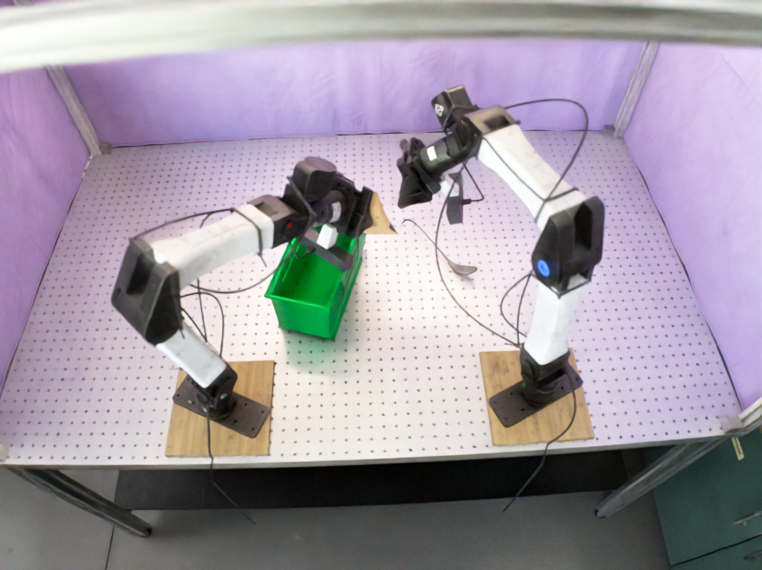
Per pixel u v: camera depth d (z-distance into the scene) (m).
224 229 0.789
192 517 1.754
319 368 1.139
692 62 1.187
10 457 1.023
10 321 1.150
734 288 1.089
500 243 1.330
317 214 0.917
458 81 1.436
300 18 0.327
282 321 1.159
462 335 1.182
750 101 0.997
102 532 1.720
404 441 1.047
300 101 1.471
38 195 1.272
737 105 1.041
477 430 1.058
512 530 1.725
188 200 1.432
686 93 1.227
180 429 1.048
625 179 1.462
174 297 0.725
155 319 0.720
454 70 1.409
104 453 1.032
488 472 1.608
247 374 1.117
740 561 1.230
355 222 1.004
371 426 1.068
